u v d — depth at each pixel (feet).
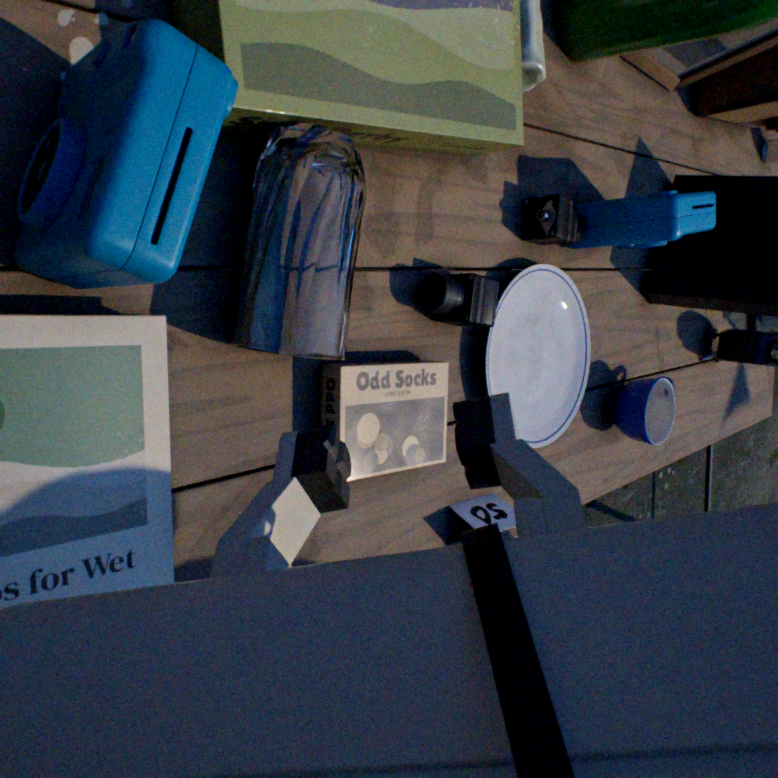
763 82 2.828
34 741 0.399
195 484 1.487
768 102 2.855
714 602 0.339
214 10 1.205
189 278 1.414
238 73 1.231
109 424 1.209
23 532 1.123
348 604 0.400
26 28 1.160
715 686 0.314
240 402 1.528
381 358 1.829
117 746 0.381
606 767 0.311
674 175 3.013
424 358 1.951
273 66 1.282
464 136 1.687
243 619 0.414
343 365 1.620
